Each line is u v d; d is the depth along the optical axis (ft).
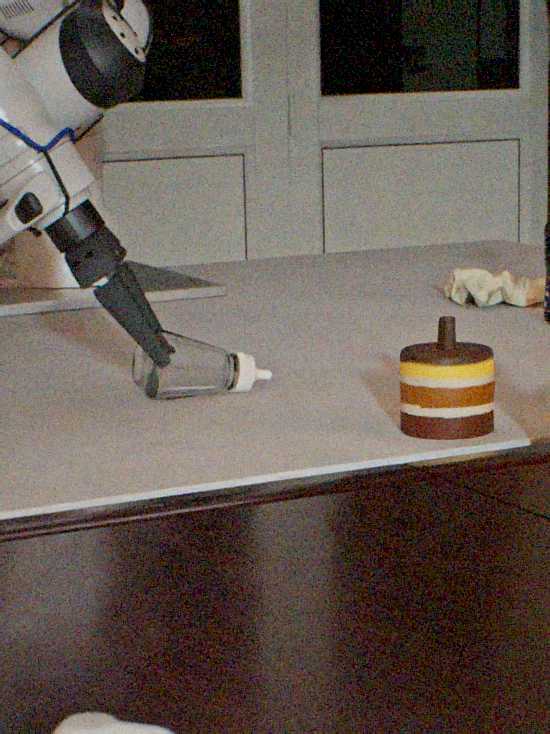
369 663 3.388
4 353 7.307
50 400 6.428
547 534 4.191
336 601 3.737
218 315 8.131
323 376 6.787
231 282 9.086
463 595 3.768
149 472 5.428
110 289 6.080
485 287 8.350
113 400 6.416
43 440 5.840
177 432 5.928
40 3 6.725
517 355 7.157
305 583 3.854
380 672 3.342
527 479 4.670
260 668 3.367
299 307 8.321
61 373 6.895
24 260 8.622
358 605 3.712
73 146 6.166
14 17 6.797
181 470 5.448
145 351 6.224
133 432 5.935
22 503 5.106
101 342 7.517
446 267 9.526
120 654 3.444
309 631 3.561
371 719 3.125
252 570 3.945
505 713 3.146
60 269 8.599
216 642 3.504
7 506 5.077
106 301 6.092
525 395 6.435
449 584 3.840
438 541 4.144
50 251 8.593
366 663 3.388
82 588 3.833
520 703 3.190
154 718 3.135
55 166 6.075
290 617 3.643
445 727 3.088
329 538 4.174
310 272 9.393
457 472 4.744
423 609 3.684
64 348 7.396
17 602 3.747
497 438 5.809
